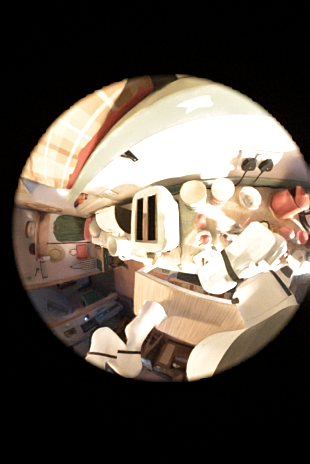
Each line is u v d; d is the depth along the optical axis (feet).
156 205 0.945
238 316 0.758
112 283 6.945
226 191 0.839
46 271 2.119
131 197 1.942
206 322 0.959
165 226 0.899
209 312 0.977
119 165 0.876
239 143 0.458
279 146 0.260
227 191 0.834
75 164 0.183
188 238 1.380
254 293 0.219
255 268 0.875
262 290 0.199
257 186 0.901
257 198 0.851
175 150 0.700
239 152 0.555
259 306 0.169
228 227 1.122
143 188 1.529
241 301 0.255
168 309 1.282
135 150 0.683
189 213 1.402
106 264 5.178
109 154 0.179
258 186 0.894
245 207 0.935
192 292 1.244
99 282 8.385
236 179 0.938
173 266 1.454
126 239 1.475
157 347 3.448
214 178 1.100
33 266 1.495
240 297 0.270
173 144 0.627
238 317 0.753
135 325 0.850
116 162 0.816
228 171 0.887
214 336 0.167
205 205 1.294
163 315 1.243
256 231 0.411
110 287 7.141
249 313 0.188
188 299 1.156
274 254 0.277
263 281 0.220
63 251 3.194
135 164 0.895
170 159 0.831
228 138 0.452
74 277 3.608
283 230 0.630
